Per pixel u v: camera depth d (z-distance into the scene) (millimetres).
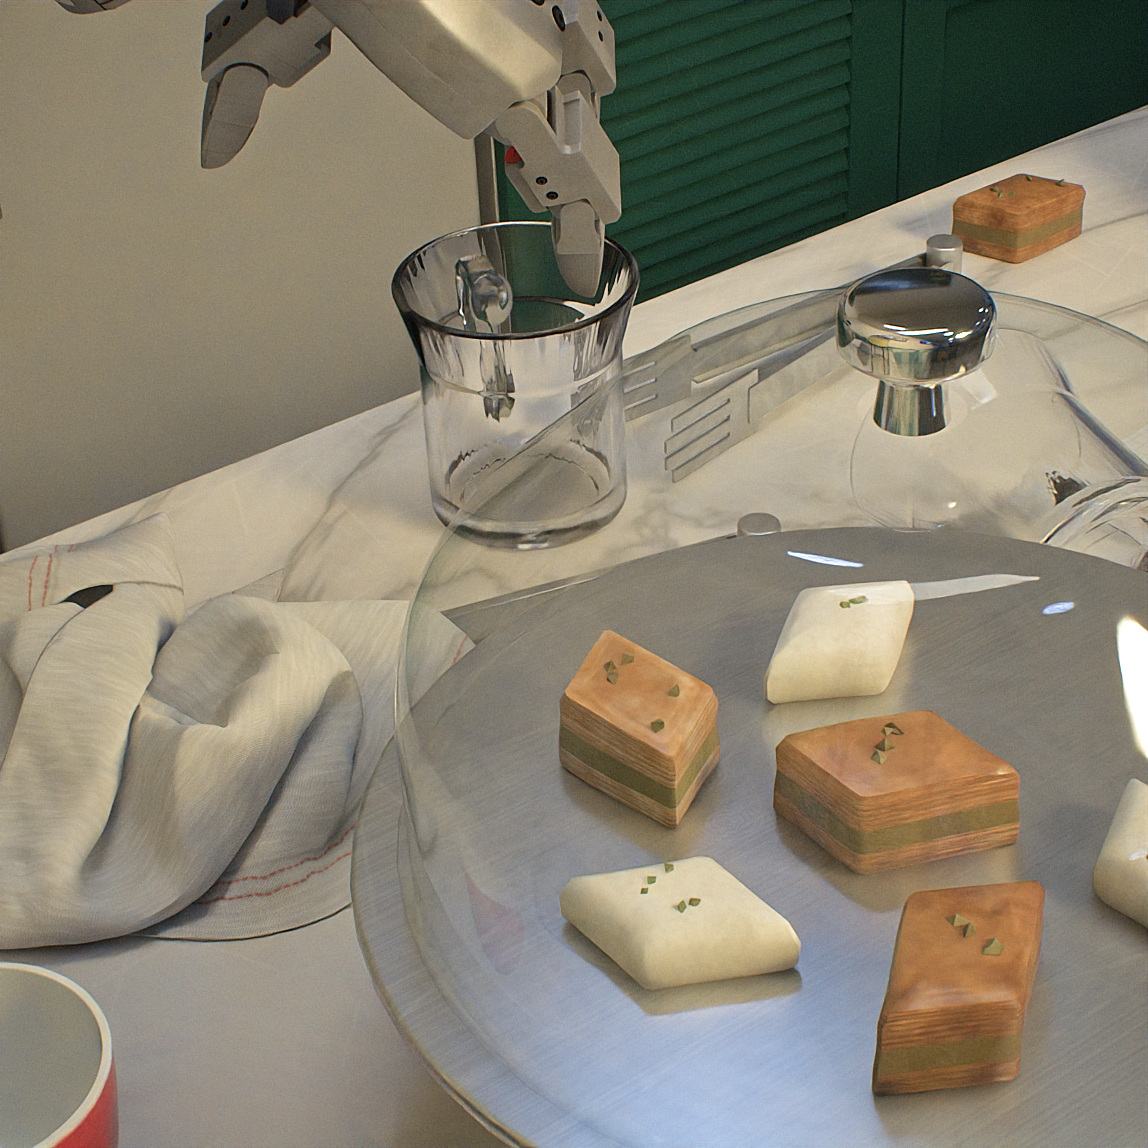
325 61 2180
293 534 878
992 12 2659
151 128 2104
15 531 2211
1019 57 2719
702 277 2575
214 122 774
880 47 2569
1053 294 1001
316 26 738
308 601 843
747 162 2534
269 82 763
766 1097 525
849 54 2551
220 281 2220
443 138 2298
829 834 584
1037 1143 511
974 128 2728
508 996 554
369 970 565
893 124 2635
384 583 850
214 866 703
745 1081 529
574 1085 531
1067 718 628
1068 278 1011
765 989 552
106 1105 590
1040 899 539
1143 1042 533
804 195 2611
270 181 2203
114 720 730
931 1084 523
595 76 798
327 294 2300
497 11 716
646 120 2426
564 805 609
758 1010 547
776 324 957
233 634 757
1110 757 615
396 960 566
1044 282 1009
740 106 2497
